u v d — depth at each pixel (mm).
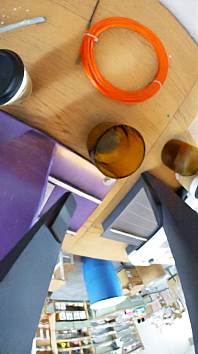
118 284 1393
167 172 353
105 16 138
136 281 1892
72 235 330
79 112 220
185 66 207
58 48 158
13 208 73
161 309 3867
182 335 2906
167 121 263
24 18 111
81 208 296
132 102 222
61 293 2477
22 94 134
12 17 102
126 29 157
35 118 207
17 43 135
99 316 1775
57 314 2356
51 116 212
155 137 275
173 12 135
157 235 388
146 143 276
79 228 324
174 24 152
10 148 104
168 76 215
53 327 1956
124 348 2121
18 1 84
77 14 129
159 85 213
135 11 135
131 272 2008
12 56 83
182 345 2374
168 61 199
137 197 314
